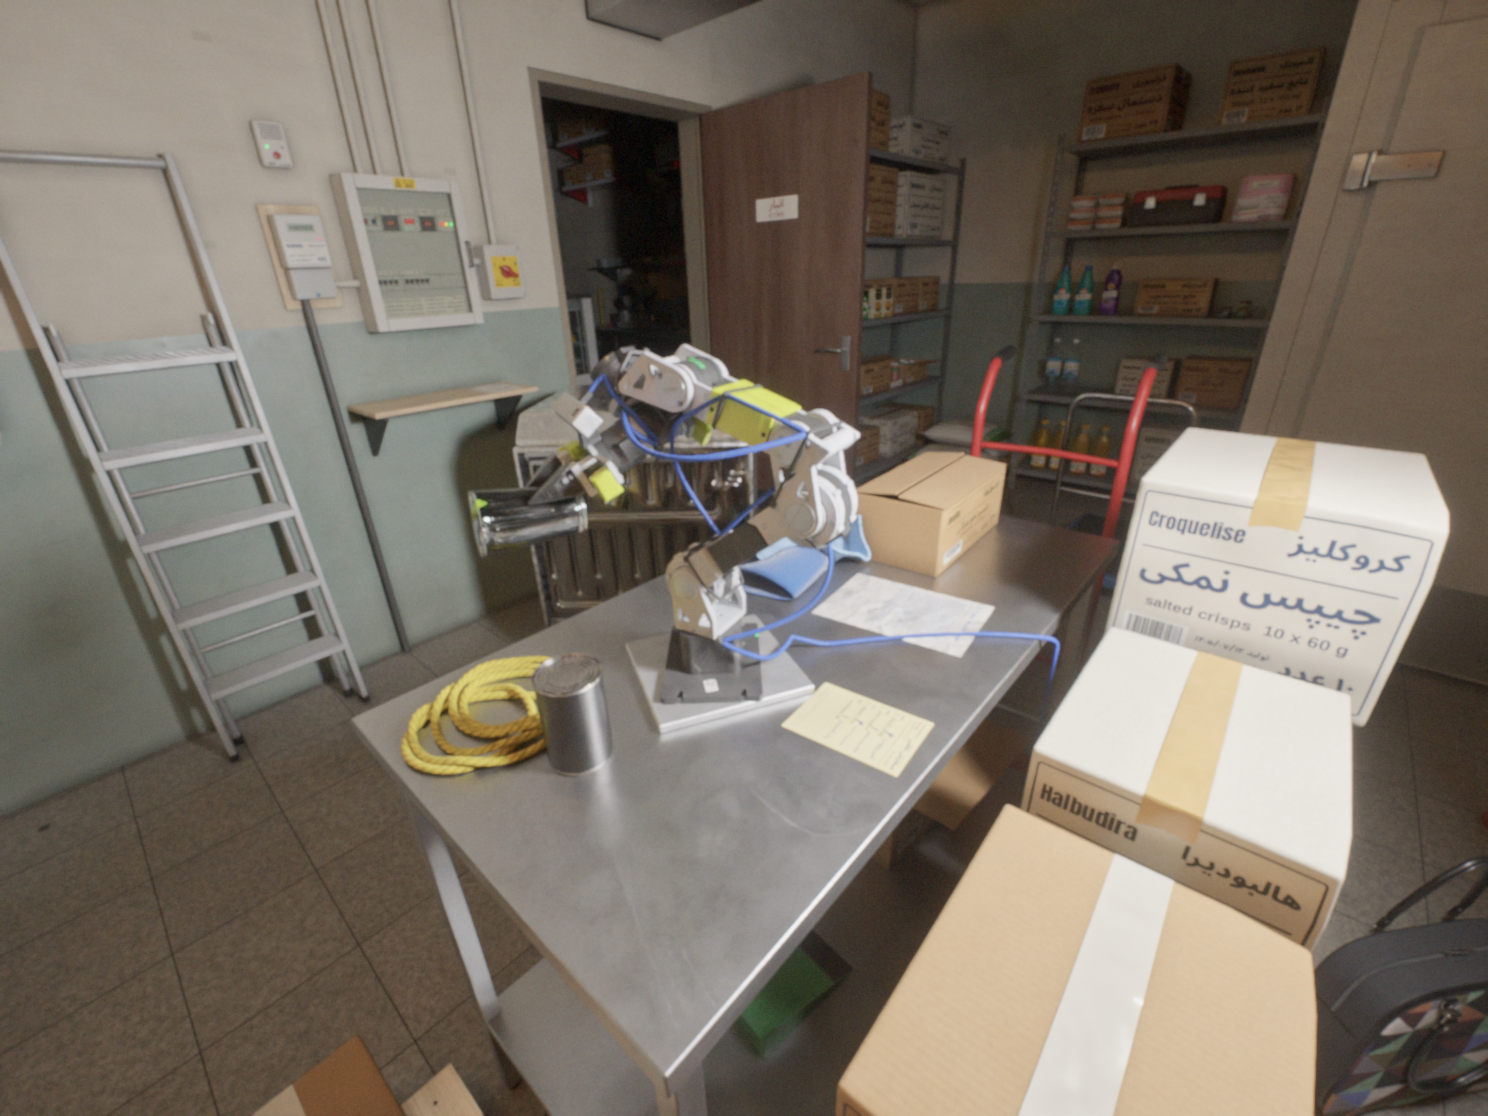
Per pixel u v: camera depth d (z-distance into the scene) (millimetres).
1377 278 1918
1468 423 1887
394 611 2448
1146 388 1380
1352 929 1348
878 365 3986
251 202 1847
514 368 2600
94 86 1555
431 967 1349
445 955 1373
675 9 2395
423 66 2080
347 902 1499
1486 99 1660
